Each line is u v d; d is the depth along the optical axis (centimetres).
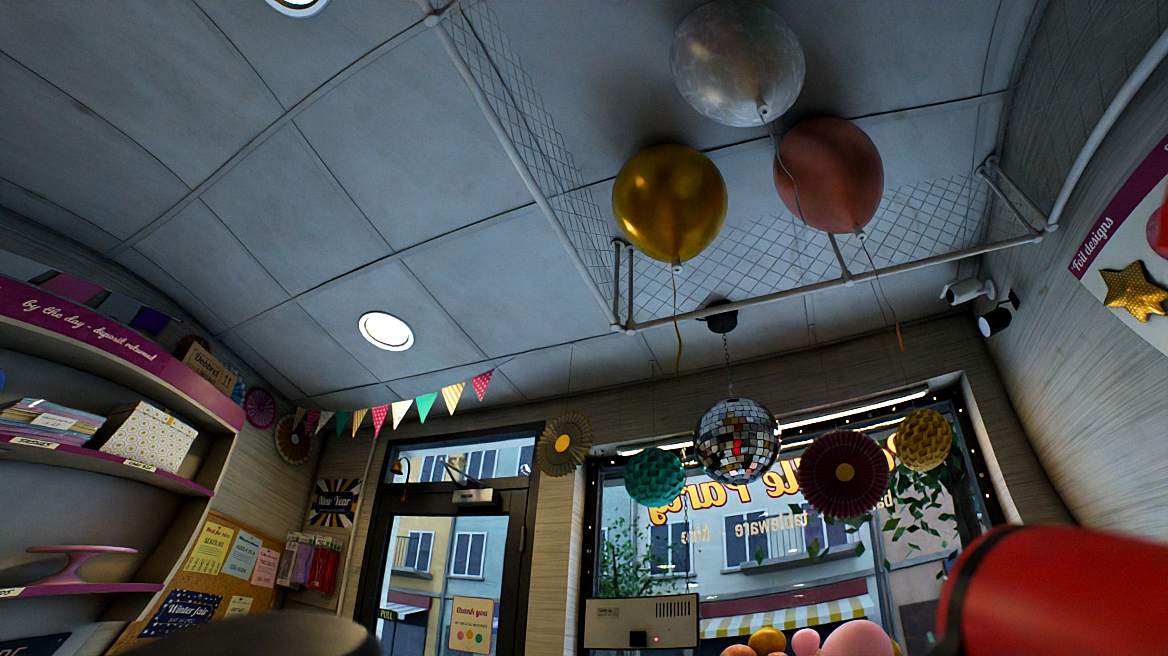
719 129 116.8
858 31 91.4
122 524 143.3
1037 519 109.8
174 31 91.7
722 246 146.1
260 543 190.4
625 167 112.2
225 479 184.4
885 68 97.3
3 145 118.5
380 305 172.2
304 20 91.0
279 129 114.6
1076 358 95.5
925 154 114.0
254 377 217.6
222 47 94.4
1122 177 75.2
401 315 176.1
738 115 83.2
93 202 132.9
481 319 176.0
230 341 197.9
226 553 172.8
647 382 201.1
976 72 93.5
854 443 138.8
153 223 139.3
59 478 133.6
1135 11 66.8
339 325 182.5
